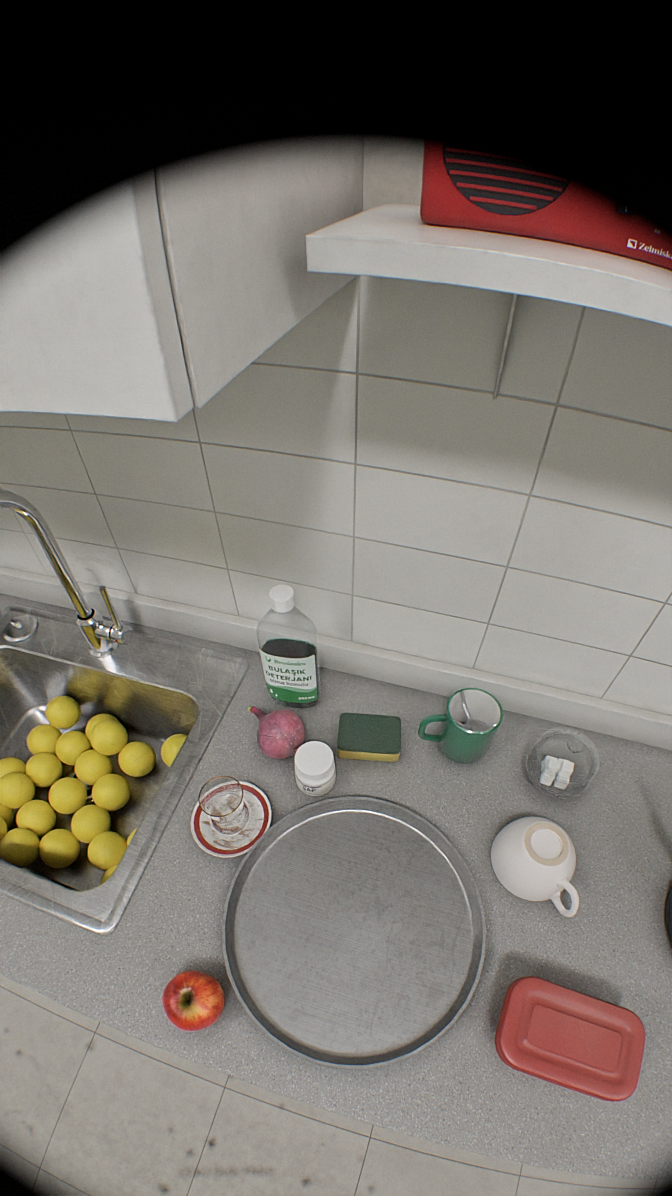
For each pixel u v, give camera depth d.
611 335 0.386
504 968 0.588
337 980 0.580
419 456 0.532
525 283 0.239
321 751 0.684
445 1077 0.522
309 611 0.780
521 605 0.654
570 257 0.238
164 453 0.618
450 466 0.531
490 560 0.613
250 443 0.575
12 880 0.636
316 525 0.646
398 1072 0.525
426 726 0.787
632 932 0.609
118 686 0.866
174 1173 1.095
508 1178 1.095
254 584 0.767
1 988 1.330
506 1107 0.503
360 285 0.412
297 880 0.648
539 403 0.452
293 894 0.637
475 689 0.714
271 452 0.578
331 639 0.811
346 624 0.779
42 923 0.608
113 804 0.843
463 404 0.475
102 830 0.817
